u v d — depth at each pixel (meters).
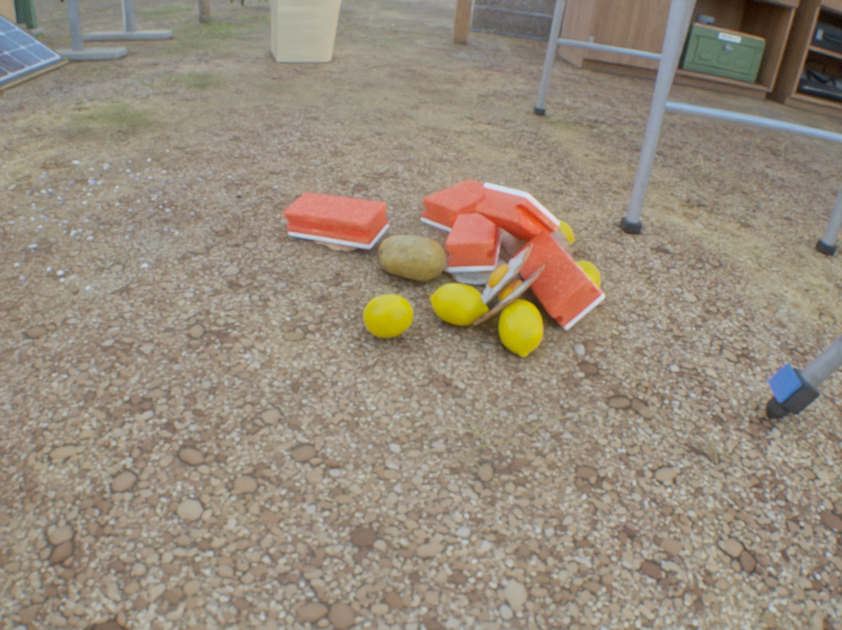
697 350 0.748
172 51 2.434
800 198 1.412
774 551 0.477
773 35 2.809
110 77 1.923
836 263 1.063
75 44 2.222
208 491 0.495
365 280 0.826
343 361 0.668
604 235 1.039
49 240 0.858
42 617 0.374
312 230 0.895
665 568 0.461
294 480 0.516
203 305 0.740
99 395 0.581
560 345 0.731
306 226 0.904
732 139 1.905
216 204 1.011
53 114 1.487
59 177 1.084
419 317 0.758
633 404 0.644
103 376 0.607
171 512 0.472
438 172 1.241
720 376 0.702
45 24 3.516
